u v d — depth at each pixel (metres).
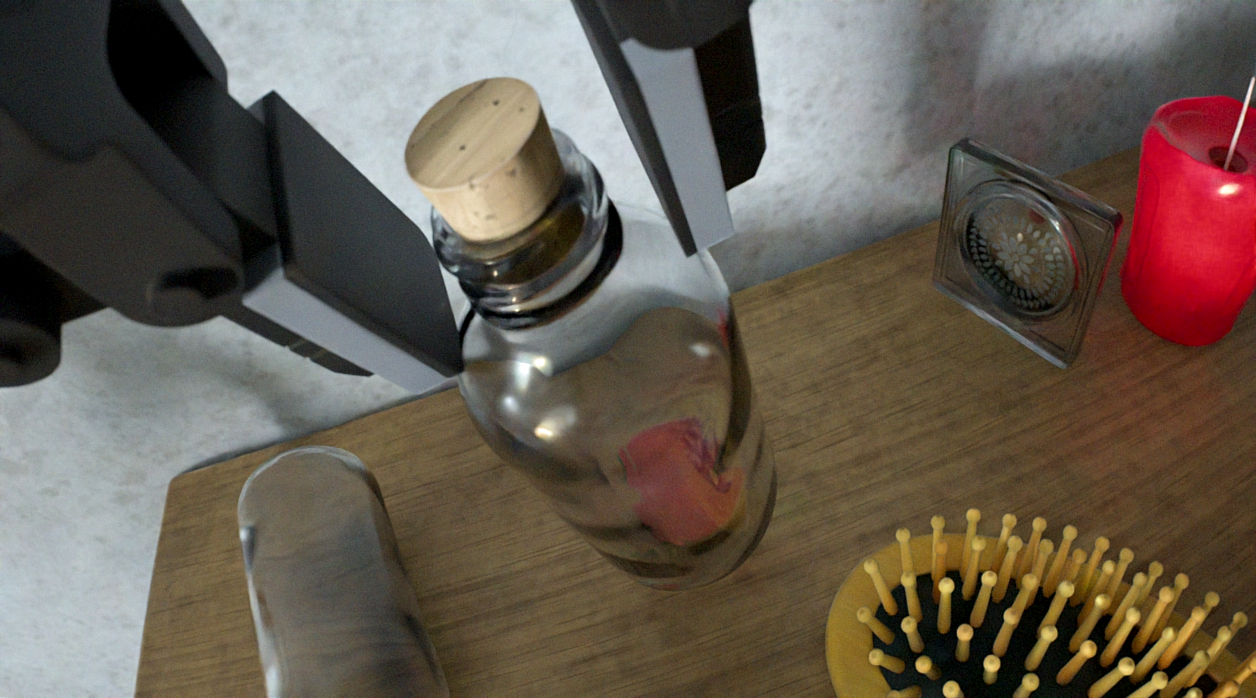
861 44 0.191
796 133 0.205
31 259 0.052
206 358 0.205
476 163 0.066
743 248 0.227
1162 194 0.154
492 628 0.167
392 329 0.076
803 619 0.152
